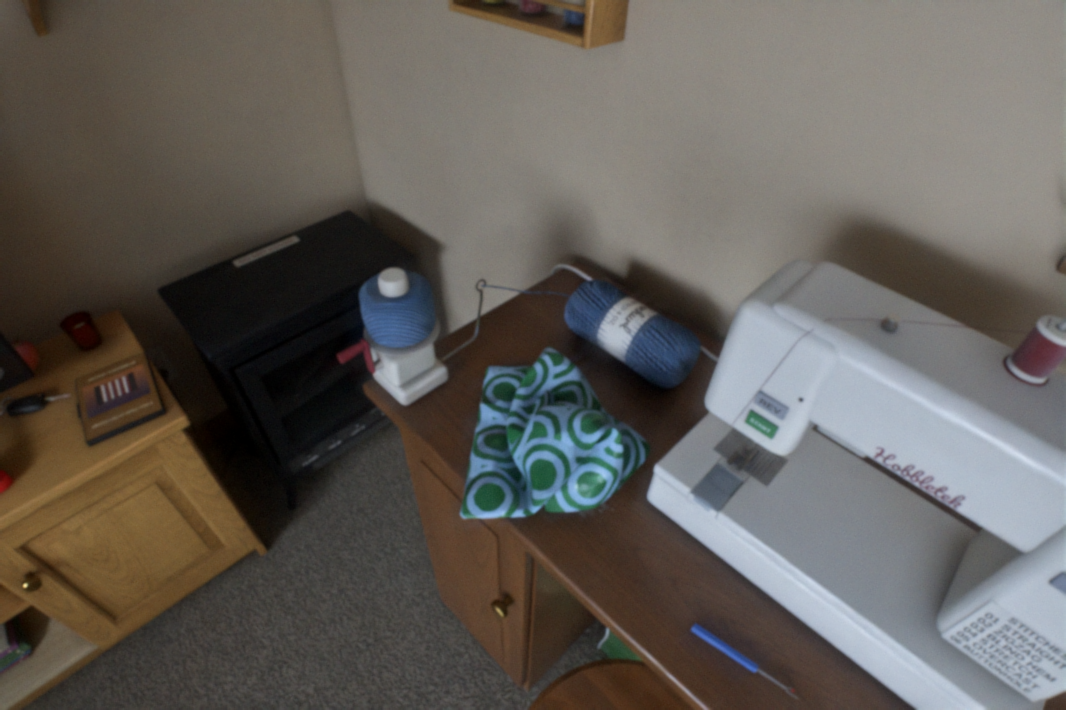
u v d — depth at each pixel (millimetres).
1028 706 431
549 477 628
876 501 576
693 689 515
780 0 590
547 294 941
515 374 788
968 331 433
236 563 1359
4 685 1048
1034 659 407
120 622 1120
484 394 765
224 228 1326
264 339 1122
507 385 772
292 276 1212
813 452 620
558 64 856
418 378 753
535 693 1174
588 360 830
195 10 1043
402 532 1437
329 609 1288
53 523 901
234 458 1584
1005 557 414
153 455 982
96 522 964
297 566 1361
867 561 527
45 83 932
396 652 1226
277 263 1247
